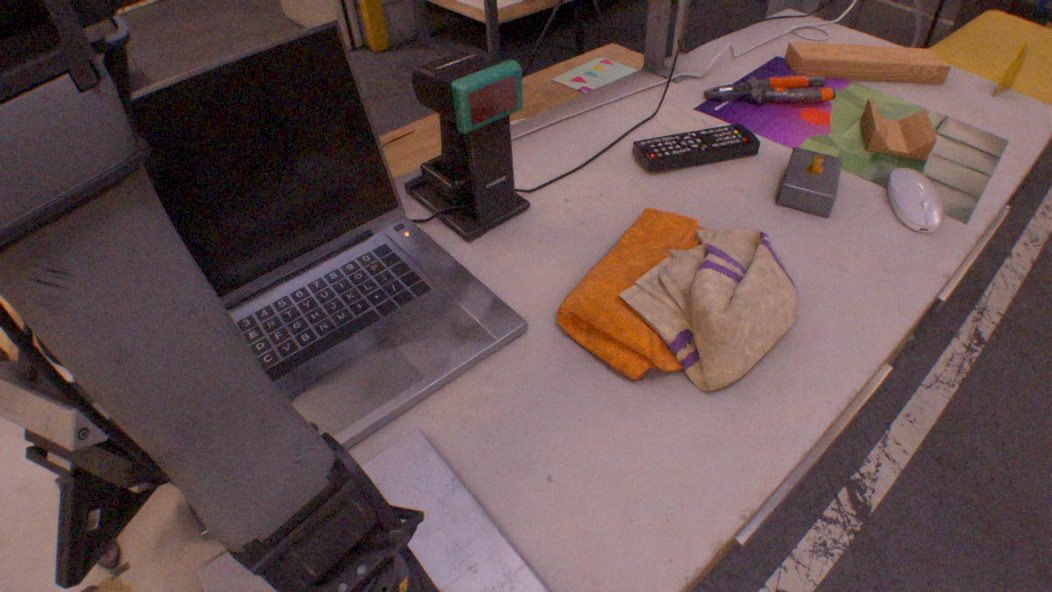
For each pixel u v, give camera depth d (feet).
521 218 2.096
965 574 3.292
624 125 2.544
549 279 1.865
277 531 0.771
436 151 3.496
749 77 2.713
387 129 7.520
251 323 1.716
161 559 1.249
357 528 0.891
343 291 1.799
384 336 1.663
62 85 0.413
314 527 0.838
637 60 4.336
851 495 3.744
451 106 1.681
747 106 2.638
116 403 0.560
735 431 1.443
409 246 1.943
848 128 2.481
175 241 0.562
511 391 1.563
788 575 3.404
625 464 1.395
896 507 3.656
